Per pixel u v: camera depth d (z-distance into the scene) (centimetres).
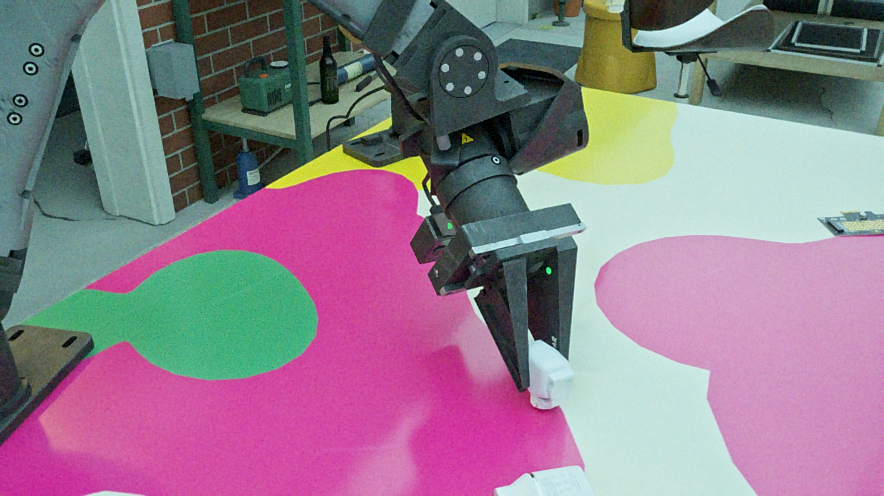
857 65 339.5
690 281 75.3
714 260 78.6
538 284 60.3
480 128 62.1
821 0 411.5
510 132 61.3
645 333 68.1
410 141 63.0
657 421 58.7
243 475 54.1
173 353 65.9
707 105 366.4
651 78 381.7
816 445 56.5
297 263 78.3
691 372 63.6
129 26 235.6
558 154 63.3
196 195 280.7
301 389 61.9
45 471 54.5
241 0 277.9
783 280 75.4
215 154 284.3
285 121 260.3
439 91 56.2
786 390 61.6
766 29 242.9
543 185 93.6
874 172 96.6
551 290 59.1
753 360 64.9
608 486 53.2
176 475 54.1
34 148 50.4
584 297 73.0
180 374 63.5
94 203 280.9
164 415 59.3
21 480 53.8
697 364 64.5
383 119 351.8
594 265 77.9
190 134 271.4
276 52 300.1
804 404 60.2
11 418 57.6
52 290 232.1
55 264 244.8
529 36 469.2
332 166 98.5
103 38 238.8
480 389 61.8
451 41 54.9
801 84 392.1
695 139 105.8
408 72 55.8
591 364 64.5
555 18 505.9
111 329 68.8
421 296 73.2
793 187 93.0
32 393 59.9
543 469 54.5
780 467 54.7
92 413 59.5
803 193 91.6
